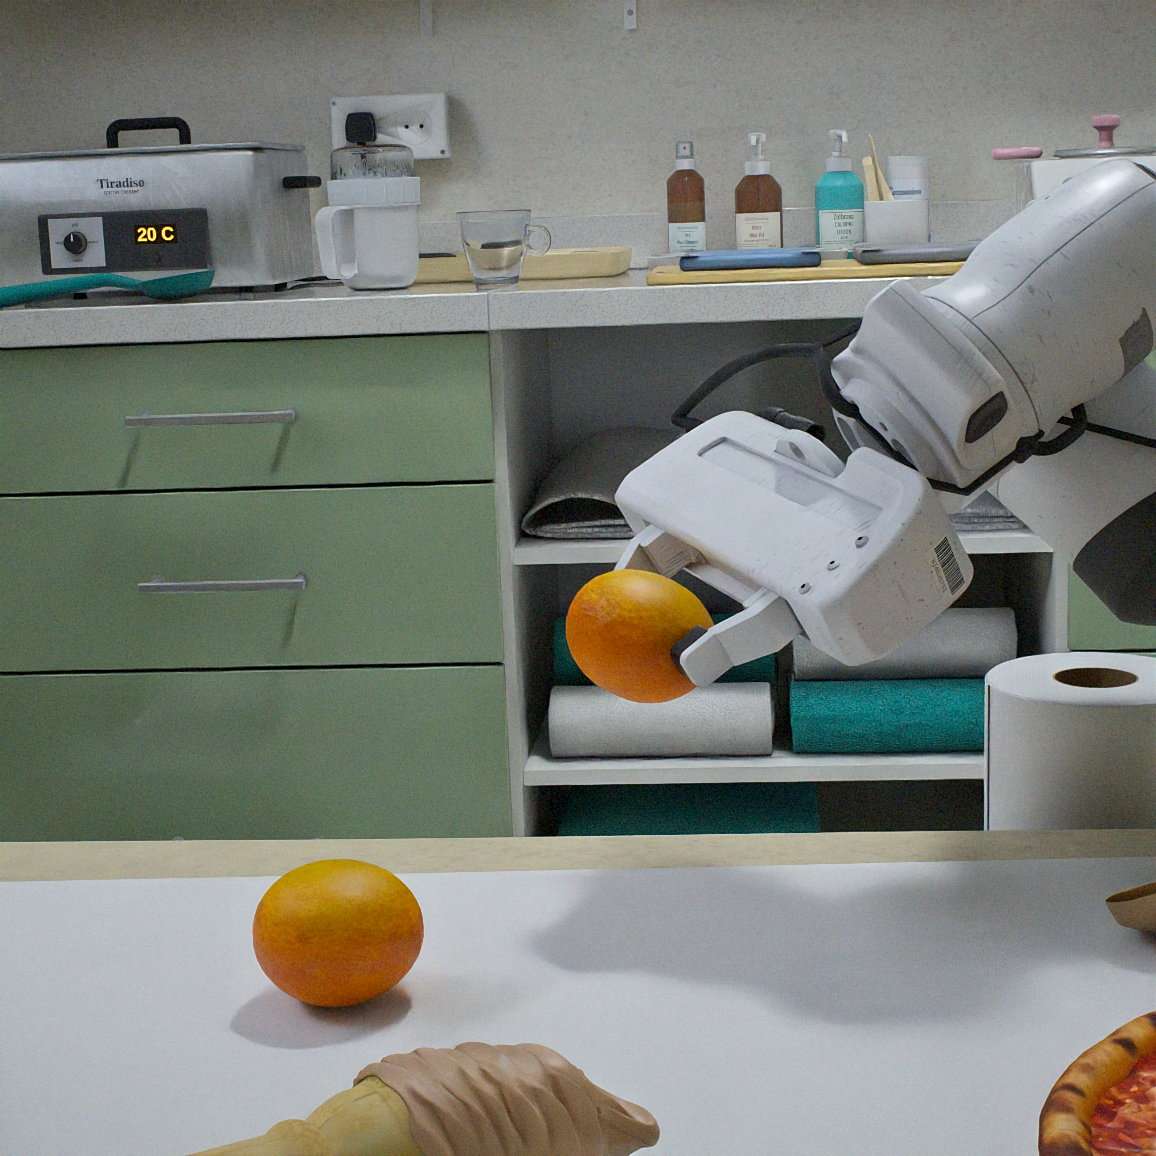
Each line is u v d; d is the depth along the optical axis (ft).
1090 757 3.412
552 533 7.665
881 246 7.513
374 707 7.559
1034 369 2.965
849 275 7.174
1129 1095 2.269
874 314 2.837
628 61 8.716
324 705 7.573
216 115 8.904
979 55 8.591
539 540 7.663
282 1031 2.599
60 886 3.194
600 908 3.000
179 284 7.373
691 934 2.881
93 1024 2.645
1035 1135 2.233
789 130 8.712
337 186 7.661
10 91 8.960
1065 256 2.989
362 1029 2.595
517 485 7.706
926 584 2.761
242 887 3.156
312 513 7.445
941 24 8.582
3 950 2.924
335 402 7.364
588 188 8.827
